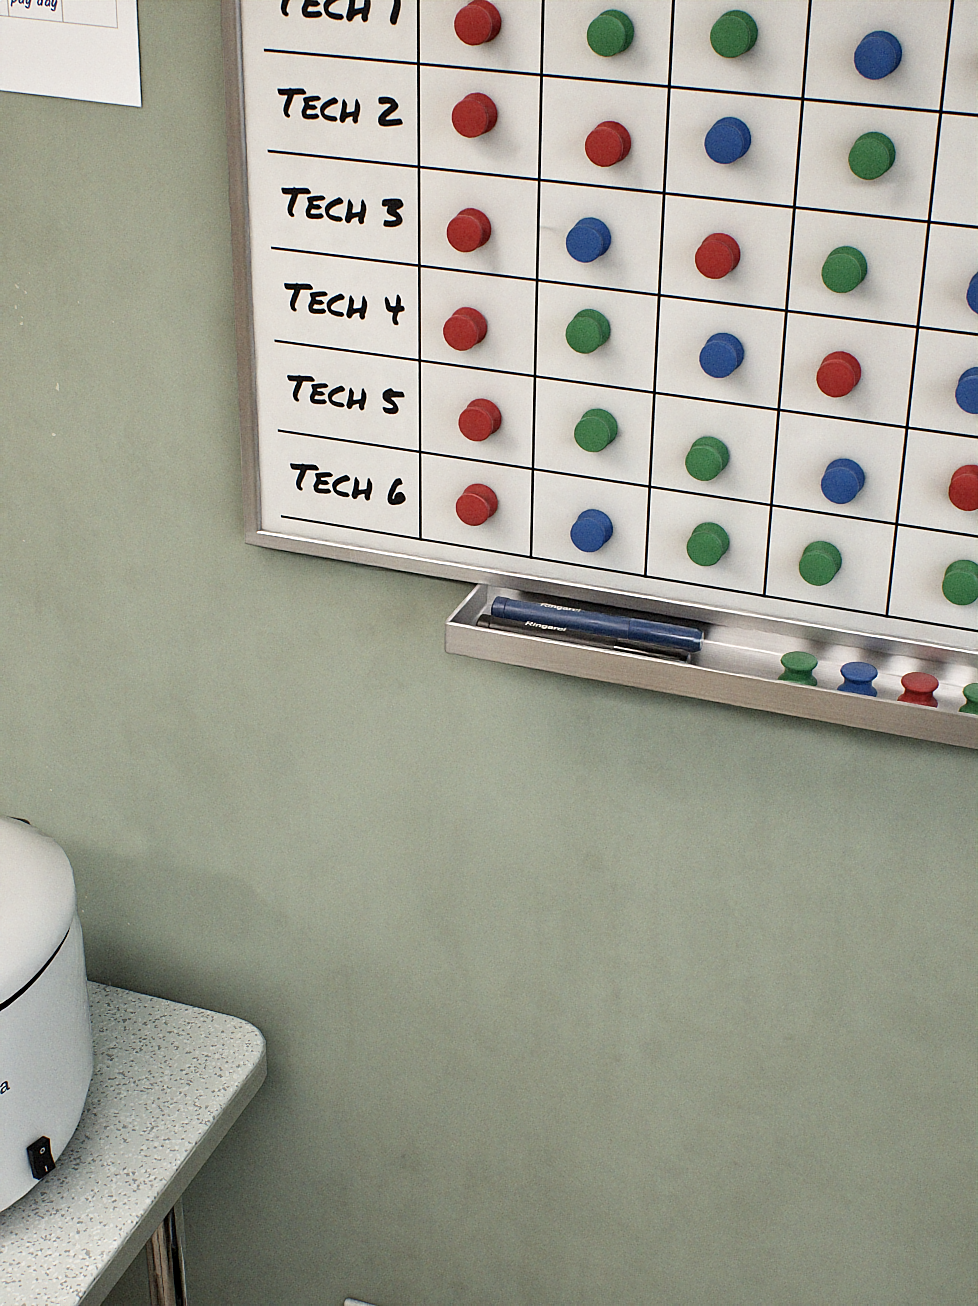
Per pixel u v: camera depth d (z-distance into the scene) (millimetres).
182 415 1424
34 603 1539
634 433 1300
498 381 1317
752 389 1260
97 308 1411
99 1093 1528
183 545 1470
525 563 1366
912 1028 1431
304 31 1262
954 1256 1502
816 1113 1490
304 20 1259
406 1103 1623
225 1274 1781
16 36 1343
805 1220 1535
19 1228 1404
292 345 1357
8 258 1419
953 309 1197
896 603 1287
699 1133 1535
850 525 1276
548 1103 1573
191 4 1293
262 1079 1578
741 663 1328
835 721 1265
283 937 1594
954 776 1338
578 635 1323
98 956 1671
